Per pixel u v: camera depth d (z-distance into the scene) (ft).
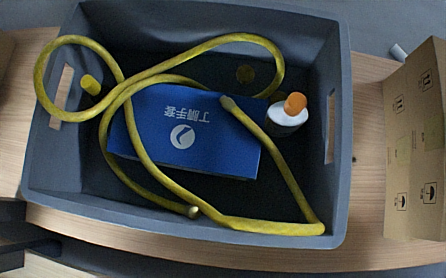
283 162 1.325
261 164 1.516
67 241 1.910
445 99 1.047
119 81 1.323
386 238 1.470
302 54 1.497
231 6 1.167
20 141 1.556
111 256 1.903
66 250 1.892
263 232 0.899
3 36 1.550
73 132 1.335
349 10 2.425
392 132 1.528
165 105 1.356
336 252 1.454
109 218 0.947
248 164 1.302
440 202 0.966
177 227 0.948
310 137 1.477
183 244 1.456
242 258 1.445
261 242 0.942
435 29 2.442
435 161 1.056
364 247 1.459
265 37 1.385
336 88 1.139
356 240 1.470
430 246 1.451
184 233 0.944
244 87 1.610
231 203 1.468
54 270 1.380
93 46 1.216
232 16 1.241
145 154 1.265
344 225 0.957
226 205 1.465
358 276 1.896
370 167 1.567
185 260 1.436
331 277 1.898
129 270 1.884
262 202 1.471
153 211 1.242
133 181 1.452
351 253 1.452
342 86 1.077
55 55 1.090
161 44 1.562
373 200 1.523
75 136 1.361
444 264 1.893
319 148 1.295
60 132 1.207
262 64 1.645
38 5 2.412
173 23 1.340
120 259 1.901
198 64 1.637
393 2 2.487
